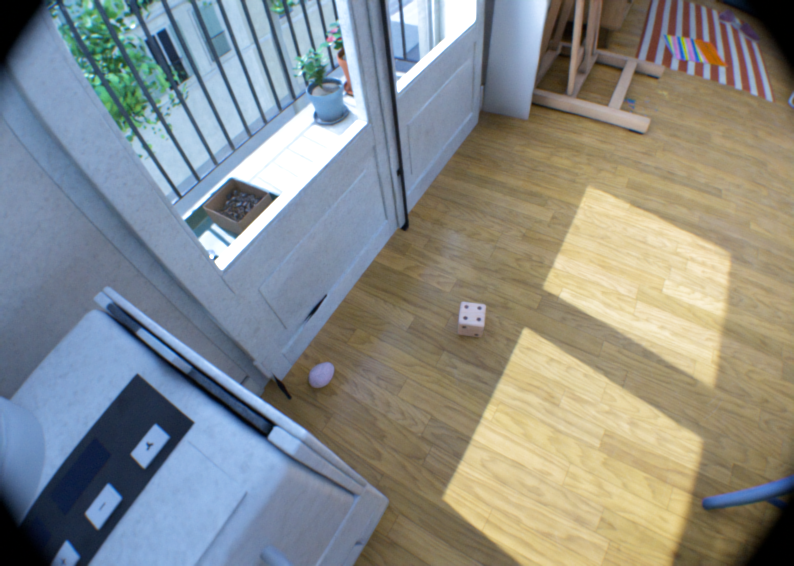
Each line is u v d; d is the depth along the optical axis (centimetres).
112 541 28.1
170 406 35.2
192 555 27.4
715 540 76.1
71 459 32.8
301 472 35.8
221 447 32.8
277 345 102.1
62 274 52.1
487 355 108.9
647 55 193.7
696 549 76.0
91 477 31.8
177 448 33.0
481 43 138.1
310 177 87.7
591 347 107.0
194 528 28.6
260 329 91.7
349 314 121.0
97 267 56.7
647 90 175.1
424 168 139.8
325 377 104.8
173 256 63.4
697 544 76.5
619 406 97.1
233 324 82.8
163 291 69.0
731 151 146.8
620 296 115.0
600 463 90.0
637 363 102.8
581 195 139.7
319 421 103.1
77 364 38.9
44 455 33.1
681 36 205.9
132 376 37.5
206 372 37.1
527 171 149.4
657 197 135.8
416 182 137.4
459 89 138.4
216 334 85.3
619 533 80.9
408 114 115.0
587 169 147.1
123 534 28.5
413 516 88.2
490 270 125.1
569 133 160.4
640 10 229.9
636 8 232.0
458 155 158.6
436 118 131.3
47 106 39.1
